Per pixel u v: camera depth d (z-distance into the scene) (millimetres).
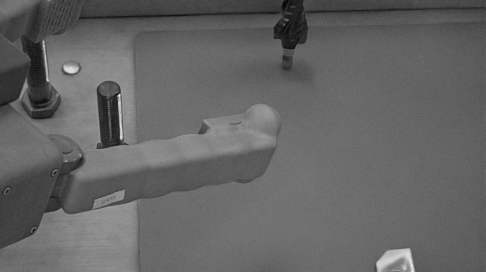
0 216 554
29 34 696
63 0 698
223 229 753
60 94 807
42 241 751
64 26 718
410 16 848
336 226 756
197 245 747
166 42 826
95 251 748
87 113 800
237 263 742
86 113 800
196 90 806
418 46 830
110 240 752
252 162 654
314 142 788
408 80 815
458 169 780
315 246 749
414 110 803
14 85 572
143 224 754
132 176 600
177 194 765
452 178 776
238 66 817
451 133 794
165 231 752
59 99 799
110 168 591
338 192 769
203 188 768
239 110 799
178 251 745
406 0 843
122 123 753
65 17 711
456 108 804
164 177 615
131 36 833
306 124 795
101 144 764
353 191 770
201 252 745
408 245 751
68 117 798
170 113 797
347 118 798
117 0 828
